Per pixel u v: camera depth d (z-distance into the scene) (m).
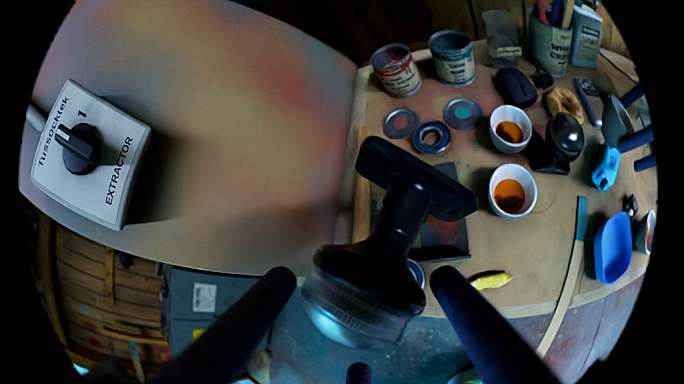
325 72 0.397
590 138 0.134
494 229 0.231
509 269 0.196
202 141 0.188
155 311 0.961
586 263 0.104
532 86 0.214
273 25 0.271
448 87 0.348
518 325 0.548
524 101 0.226
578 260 0.117
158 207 0.142
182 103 0.164
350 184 0.409
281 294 0.075
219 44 0.193
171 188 0.156
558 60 0.156
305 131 0.336
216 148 0.203
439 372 0.673
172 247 0.150
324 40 0.402
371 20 0.388
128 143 0.091
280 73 0.290
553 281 0.141
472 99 0.307
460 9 0.286
